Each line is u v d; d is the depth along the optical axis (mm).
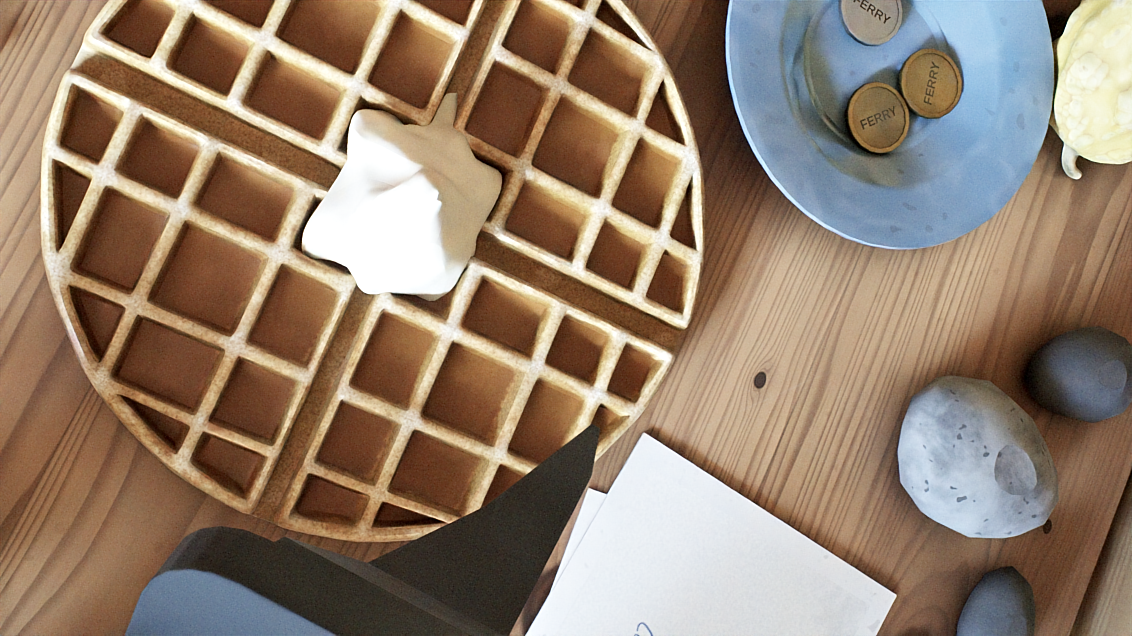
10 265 250
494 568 110
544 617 287
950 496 305
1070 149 334
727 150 307
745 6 292
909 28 322
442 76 265
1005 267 337
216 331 247
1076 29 315
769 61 296
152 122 246
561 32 279
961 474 303
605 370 276
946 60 322
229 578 75
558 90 273
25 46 251
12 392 249
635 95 285
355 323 263
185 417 244
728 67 290
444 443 268
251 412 254
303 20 259
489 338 269
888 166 314
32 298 251
